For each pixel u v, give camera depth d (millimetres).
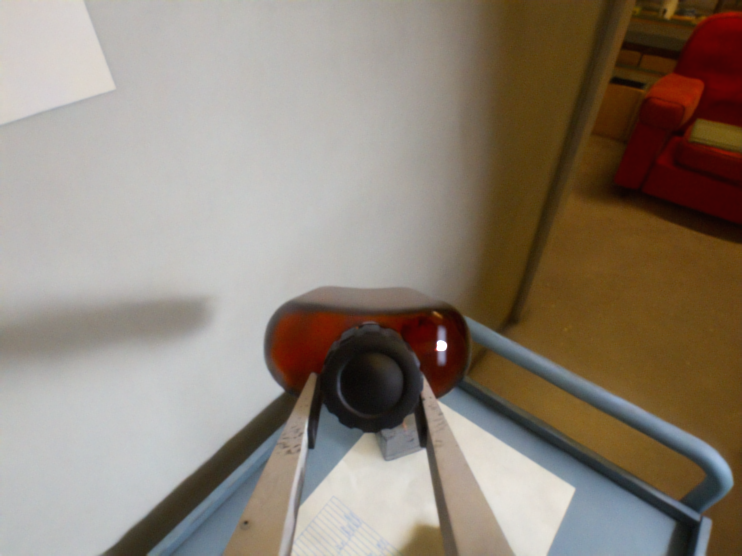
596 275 2203
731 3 7924
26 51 251
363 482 539
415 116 622
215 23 336
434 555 479
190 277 425
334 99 478
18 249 294
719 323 1963
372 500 523
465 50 654
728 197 2394
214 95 362
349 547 484
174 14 310
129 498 488
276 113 423
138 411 445
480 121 805
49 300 326
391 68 533
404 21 514
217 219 421
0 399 327
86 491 433
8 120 258
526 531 498
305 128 462
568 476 546
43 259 310
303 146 471
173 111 340
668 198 2595
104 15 276
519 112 946
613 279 2182
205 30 333
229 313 491
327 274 617
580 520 507
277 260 518
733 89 2508
